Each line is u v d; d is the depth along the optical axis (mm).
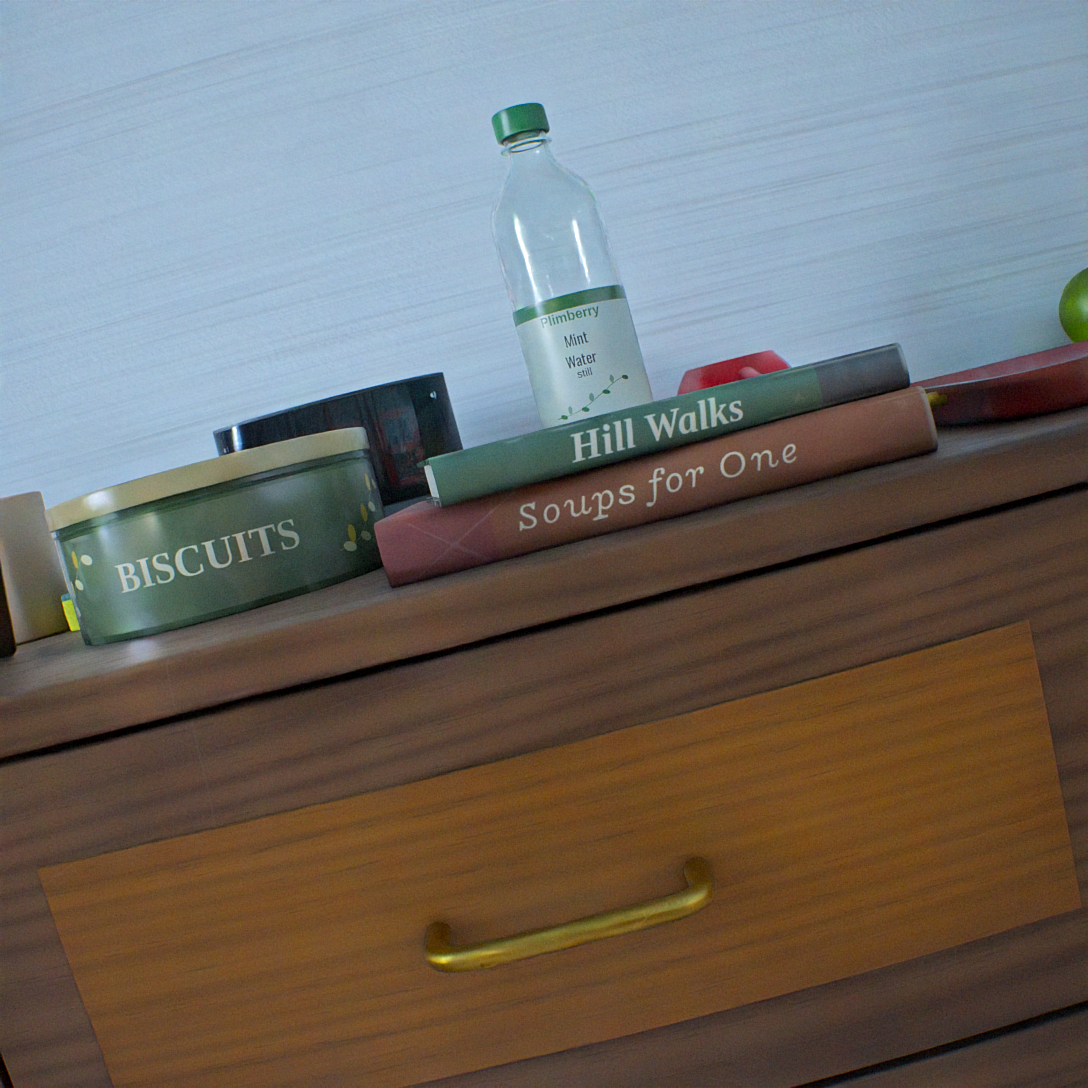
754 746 465
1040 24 887
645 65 886
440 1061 474
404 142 888
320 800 466
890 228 898
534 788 465
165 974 469
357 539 613
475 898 468
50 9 875
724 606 462
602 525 489
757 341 904
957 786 468
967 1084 480
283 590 580
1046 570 463
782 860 469
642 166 892
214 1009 471
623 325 725
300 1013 471
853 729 465
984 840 470
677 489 486
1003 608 464
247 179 889
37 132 883
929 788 468
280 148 887
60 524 592
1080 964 477
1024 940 475
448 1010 472
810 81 888
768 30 885
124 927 468
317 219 892
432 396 807
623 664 463
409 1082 475
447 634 456
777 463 484
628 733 464
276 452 581
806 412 490
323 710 463
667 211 895
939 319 905
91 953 468
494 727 464
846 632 463
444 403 814
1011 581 463
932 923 472
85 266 892
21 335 895
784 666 464
